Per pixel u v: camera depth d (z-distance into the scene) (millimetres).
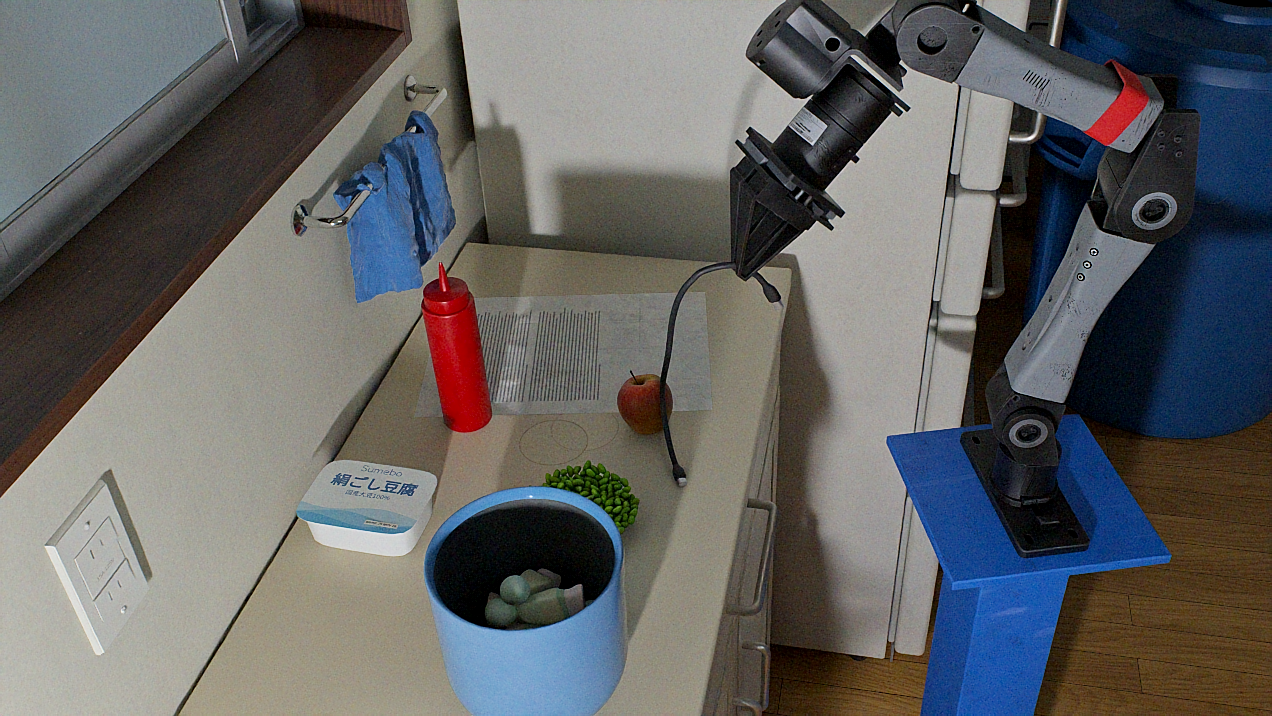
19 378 879
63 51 1012
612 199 1634
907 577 1954
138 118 1113
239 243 1093
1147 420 2559
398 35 1374
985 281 3085
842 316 1673
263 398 1164
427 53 1484
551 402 1378
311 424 1270
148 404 978
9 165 962
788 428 1812
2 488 806
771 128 1524
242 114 1221
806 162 1039
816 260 1627
